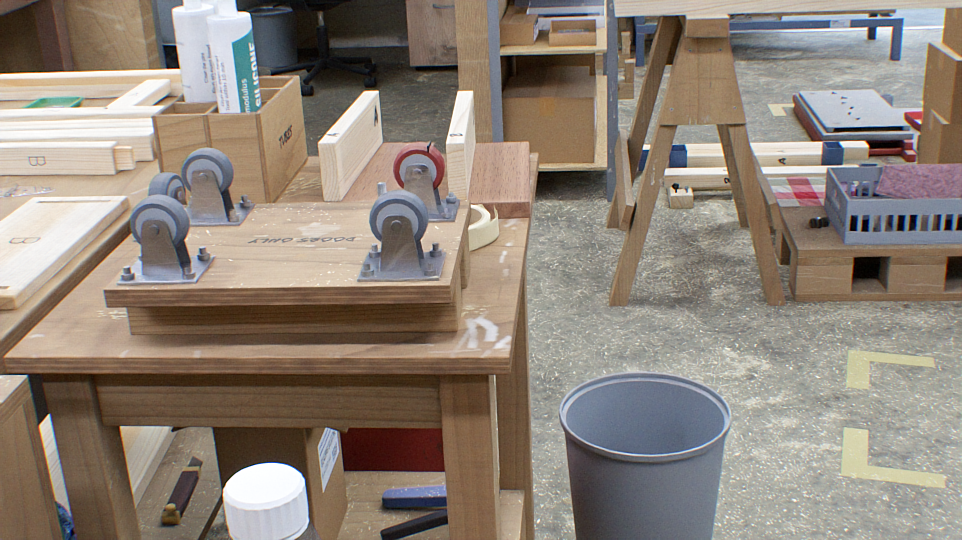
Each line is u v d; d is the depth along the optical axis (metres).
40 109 1.715
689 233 3.455
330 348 1.004
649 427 1.985
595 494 1.797
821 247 2.920
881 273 2.989
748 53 5.726
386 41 6.290
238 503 0.447
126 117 1.675
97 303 1.120
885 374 2.584
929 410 2.428
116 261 1.223
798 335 2.786
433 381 1.023
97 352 1.017
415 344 1.004
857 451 2.292
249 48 1.315
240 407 1.051
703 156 3.871
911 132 4.041
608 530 1.811
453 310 1.014
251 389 1.043
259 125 1.323
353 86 5.445
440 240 1.059
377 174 1.399
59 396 1.052
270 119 1.359
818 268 2.926
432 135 4.589
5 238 1.261
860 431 2.362
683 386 1.934
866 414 2.425
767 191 2.904
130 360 1.008
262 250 1.056
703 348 2.745
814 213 3.152
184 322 1.038
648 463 1.727
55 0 3.569
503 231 1.254
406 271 0.985
